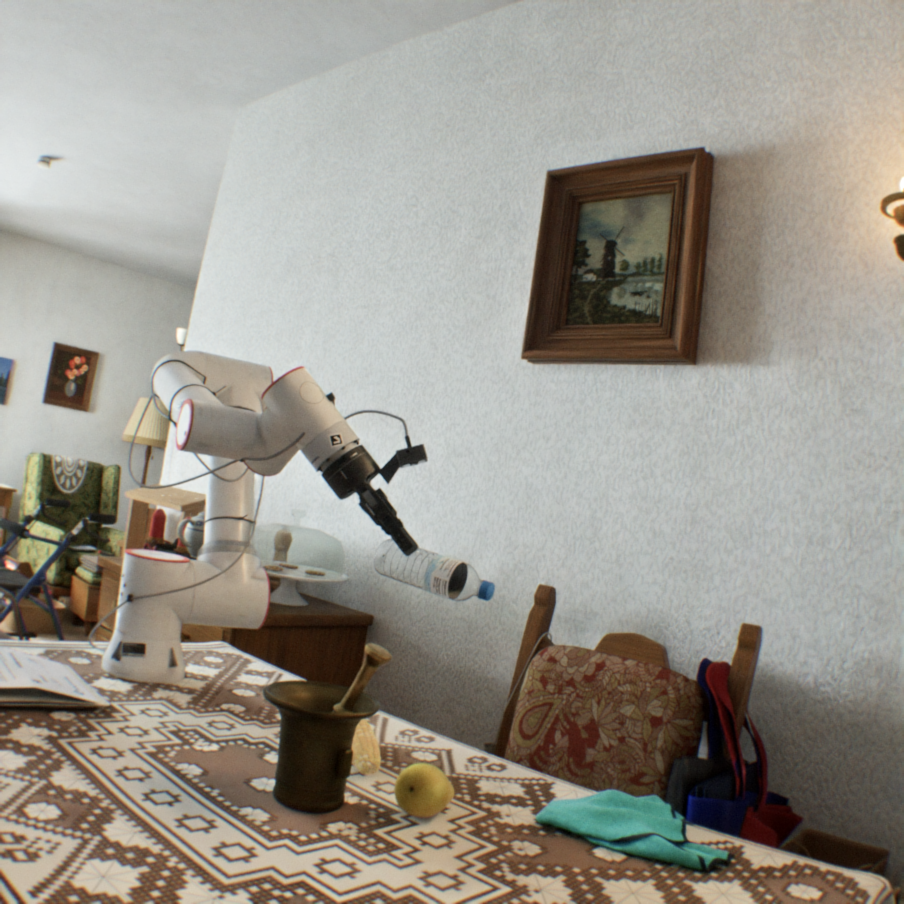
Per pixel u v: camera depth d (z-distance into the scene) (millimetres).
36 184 4126
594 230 1792
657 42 1774
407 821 877
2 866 566
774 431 1472
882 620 1283
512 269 1954
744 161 1590
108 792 793
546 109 1966
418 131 2270
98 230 4962
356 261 2346
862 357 1379
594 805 936
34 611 4185
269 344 2563
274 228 2666
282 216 2647
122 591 1289
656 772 1292
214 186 3944
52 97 2990
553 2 2011
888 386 1341
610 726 1368
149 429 5771
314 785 857
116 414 5972
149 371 6168
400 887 705
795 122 1523
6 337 5245
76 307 5646
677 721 1301
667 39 1757
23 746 855
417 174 2239
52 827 672
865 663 1289
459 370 2013
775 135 1549
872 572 1310
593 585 1673
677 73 1726
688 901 735
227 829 766
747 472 1495
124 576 1291
